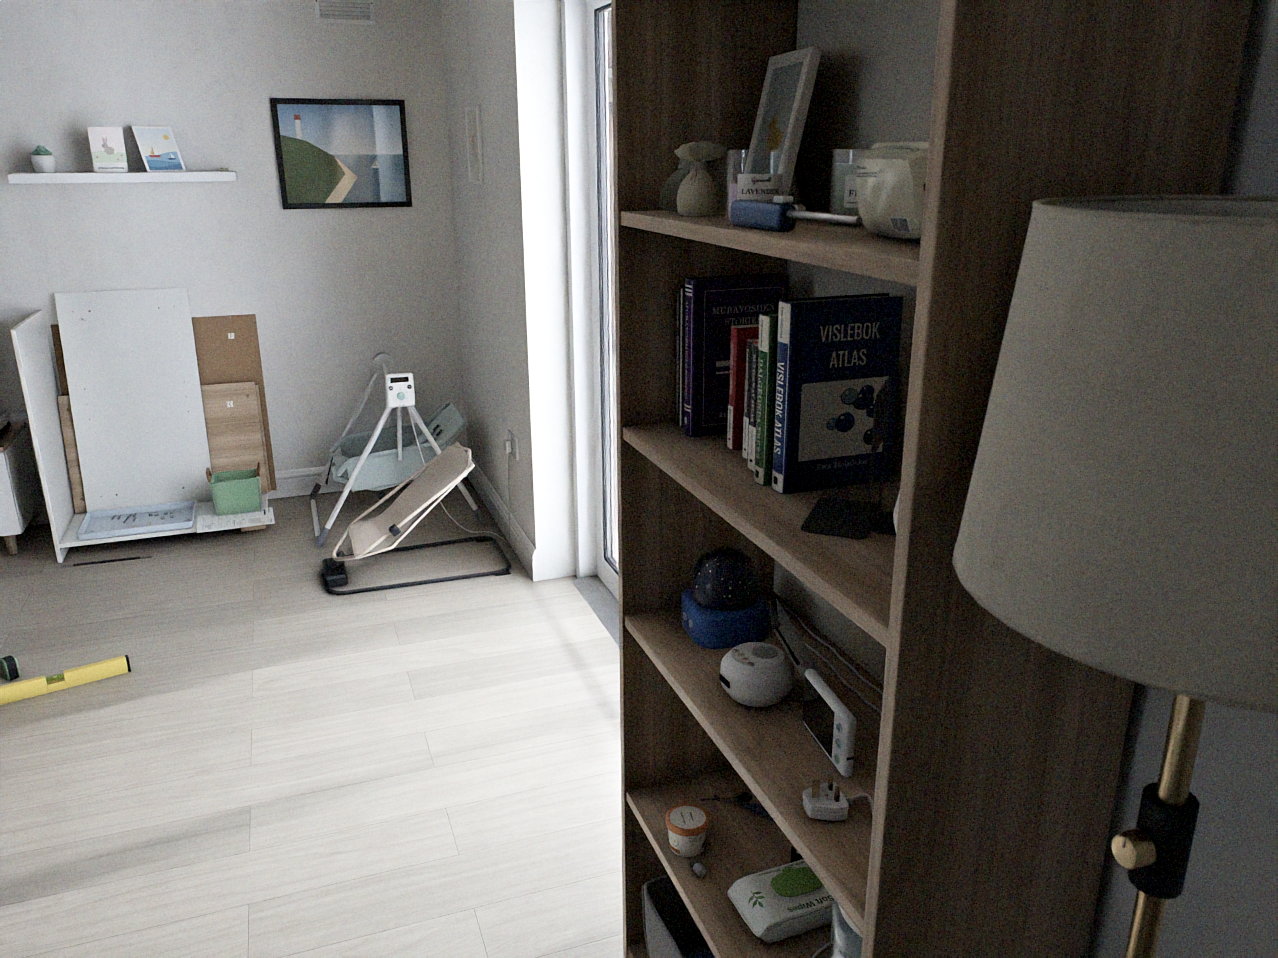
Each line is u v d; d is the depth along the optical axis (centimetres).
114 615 345.1
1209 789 96.1
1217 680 55.8
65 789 251.2
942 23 73.4
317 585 368.5
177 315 421.1
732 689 139.0
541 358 346.8
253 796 248.2
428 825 237.4
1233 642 55.1
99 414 415.8
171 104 401.4
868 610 94.2
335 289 444.3
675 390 158.2
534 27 313.8
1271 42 81.9
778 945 143.7
